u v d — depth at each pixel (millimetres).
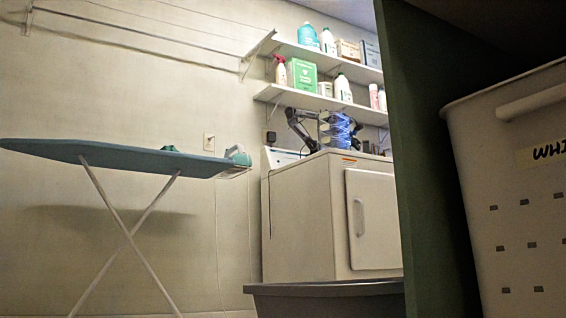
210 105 2772
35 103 2192
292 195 2373
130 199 2343
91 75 2399
